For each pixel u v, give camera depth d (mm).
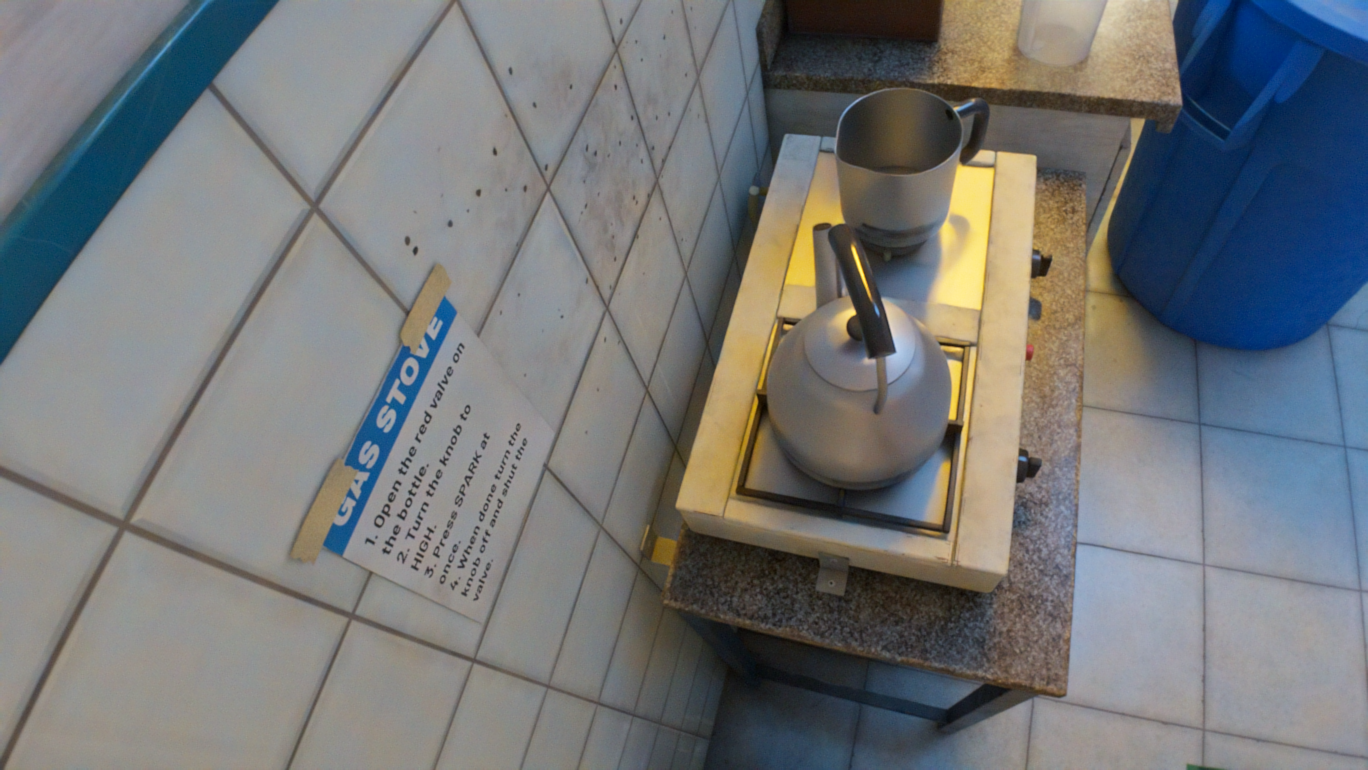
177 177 252
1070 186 964
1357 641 1291
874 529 686
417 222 386
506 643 550
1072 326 862
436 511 439
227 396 287
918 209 754
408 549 417
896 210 754
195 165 258
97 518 240
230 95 267
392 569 405
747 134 1000
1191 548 1435
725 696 1444
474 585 492
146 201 242
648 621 895
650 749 992
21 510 214
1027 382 836
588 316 607
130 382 246
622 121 612
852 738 1370
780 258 859
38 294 209
